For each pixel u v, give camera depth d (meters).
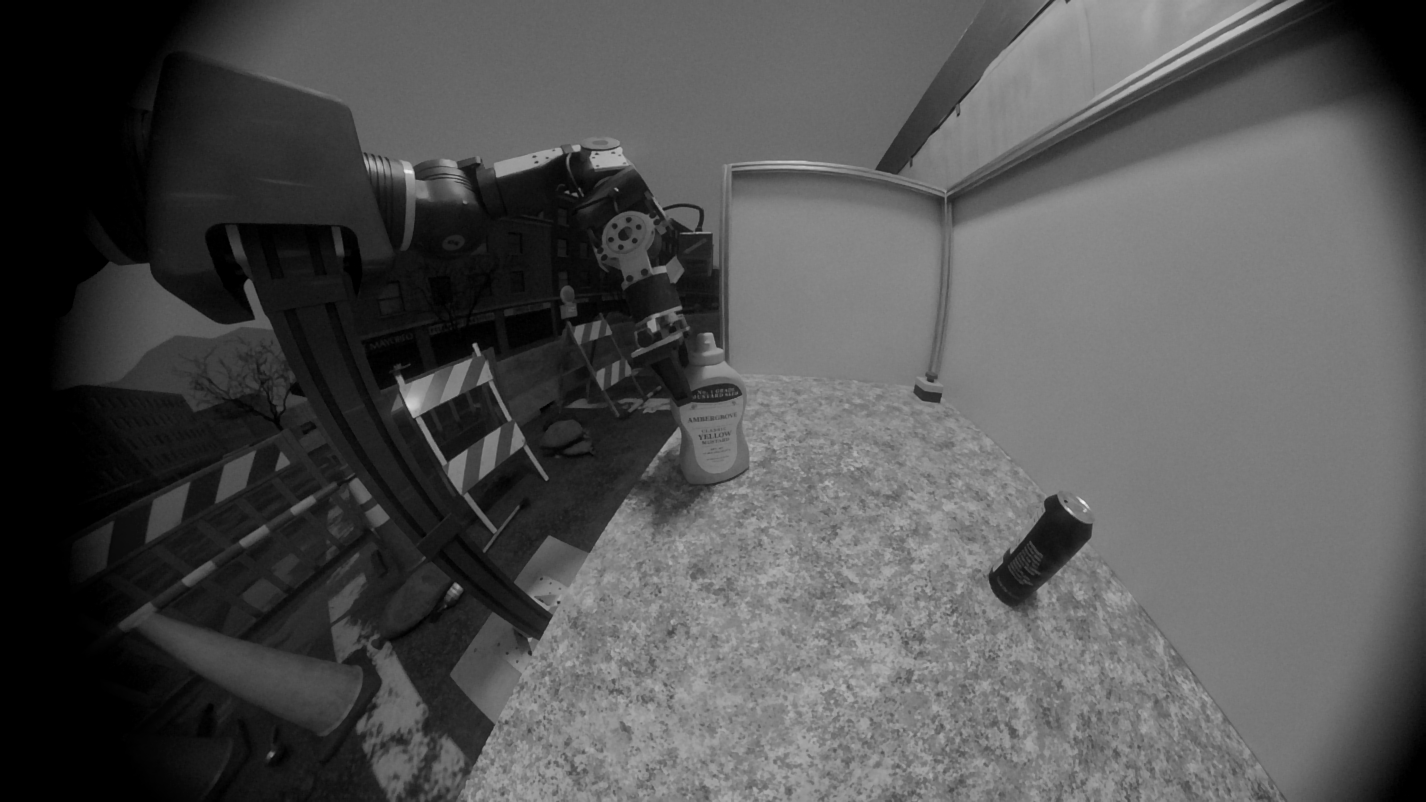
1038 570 0.116
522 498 1.128
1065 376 0.229
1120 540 0.106
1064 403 0.235
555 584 0.361
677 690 0.111
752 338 0.742
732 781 0.055
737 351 0.765
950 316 0.593
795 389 0.673
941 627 0.145
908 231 0.518
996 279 0.362
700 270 0.235
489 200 0.097
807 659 0.141
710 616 0.174
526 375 2.158
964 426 0.504
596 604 0.163
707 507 0.296
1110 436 0.145
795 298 0.672
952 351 0.609
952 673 0.104
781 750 0.076
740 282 0.659
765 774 0.060
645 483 0.328
